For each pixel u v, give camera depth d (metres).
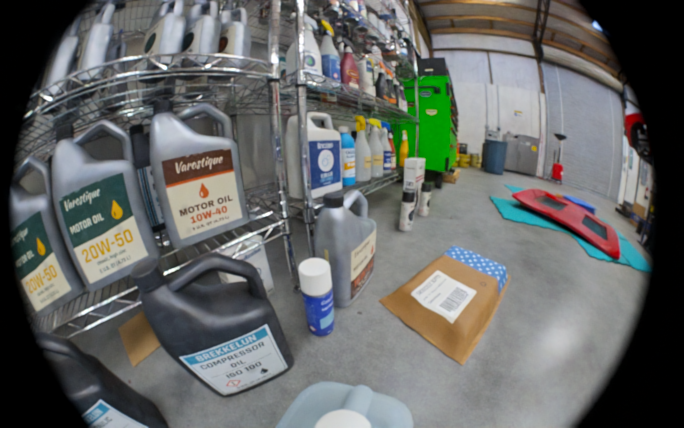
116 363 0.163
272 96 0.353
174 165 0.271
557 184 2.386
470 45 3.131
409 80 1.412
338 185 0.673
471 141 4.236
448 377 0.253
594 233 0.453
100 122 0.136
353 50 0.621
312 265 0.359
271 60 0.321
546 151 2.769
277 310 0.479
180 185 0.289
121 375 0.144
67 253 0.101
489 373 0.223
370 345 0.369
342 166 0.727
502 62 2.773
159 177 0.257
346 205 0.449
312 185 0.578
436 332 0.359
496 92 3.244
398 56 0.884
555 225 0.745
